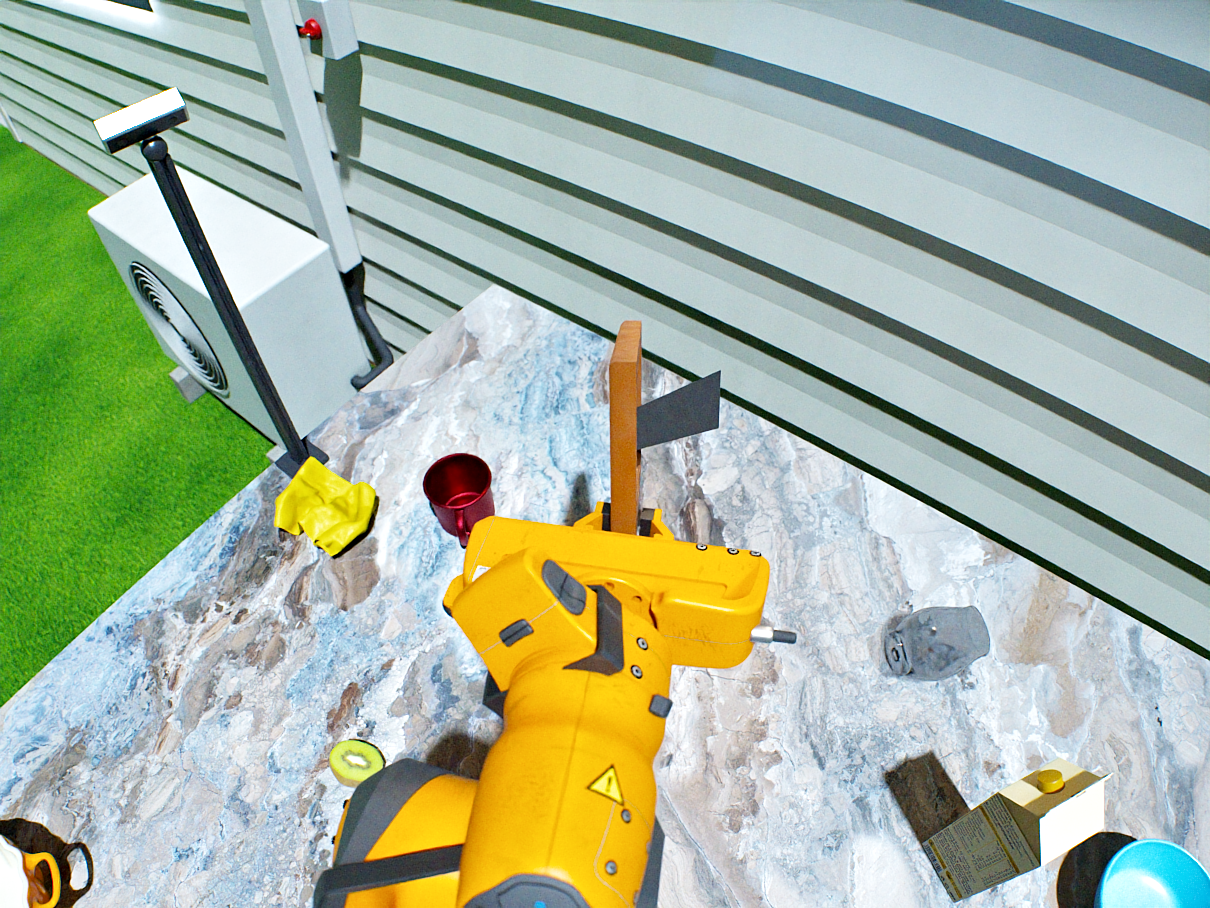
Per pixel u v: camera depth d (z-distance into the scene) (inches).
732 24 35.79
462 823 15.32
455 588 19.05
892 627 36.69
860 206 38.61
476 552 19.41
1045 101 29.18
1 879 28.53
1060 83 28.33
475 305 51.72
